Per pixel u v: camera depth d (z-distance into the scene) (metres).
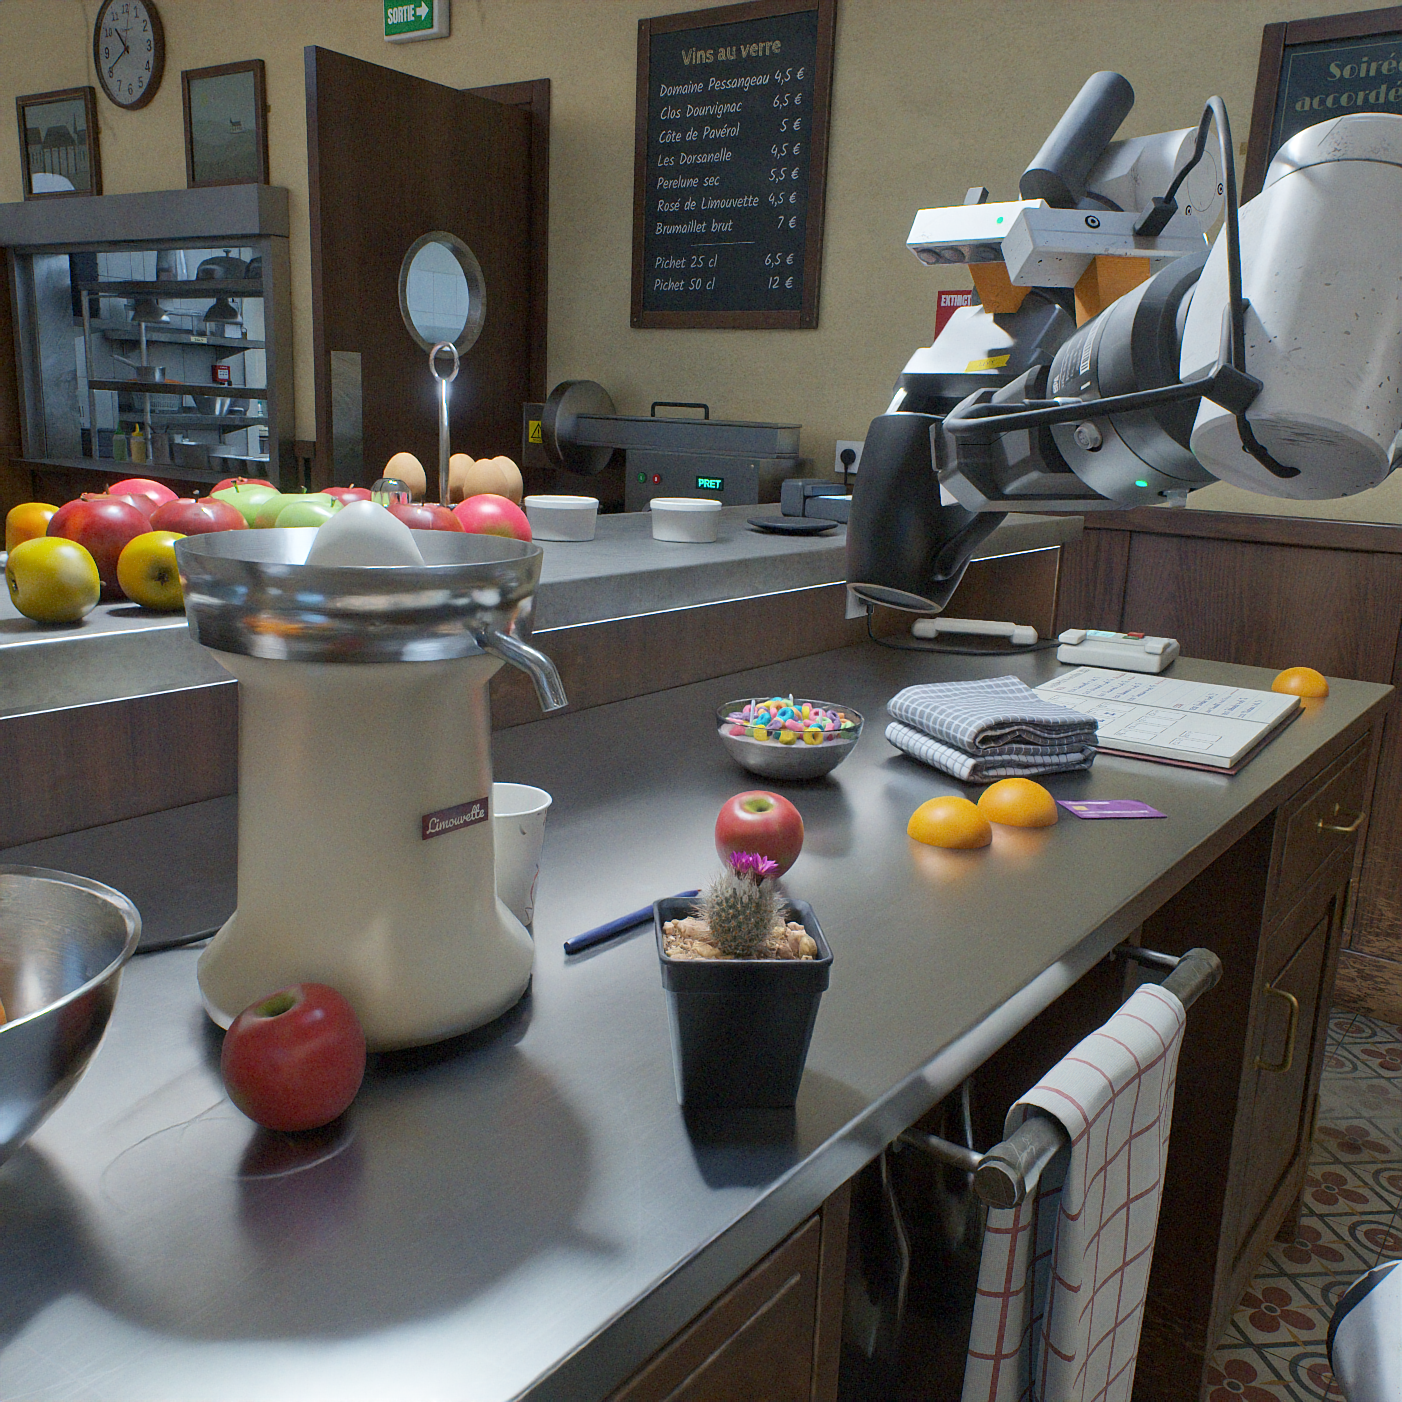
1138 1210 0.901
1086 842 1.170
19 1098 0.558
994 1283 0.839
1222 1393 1.805
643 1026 0.792
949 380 0.837
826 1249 0.740
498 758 1.361
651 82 3.675
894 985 0.863
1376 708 1.835
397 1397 0.496
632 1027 0.790
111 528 0.970
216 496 1.162
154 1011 0.788
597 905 0.977
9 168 5.595
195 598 0.695
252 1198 0.612
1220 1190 1.637
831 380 3.510
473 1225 0.598
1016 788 1.220
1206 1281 1.666
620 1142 0.668
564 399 3.705
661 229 3.730
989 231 0.792
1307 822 1.661
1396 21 2.638
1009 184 3.157
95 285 5.679
